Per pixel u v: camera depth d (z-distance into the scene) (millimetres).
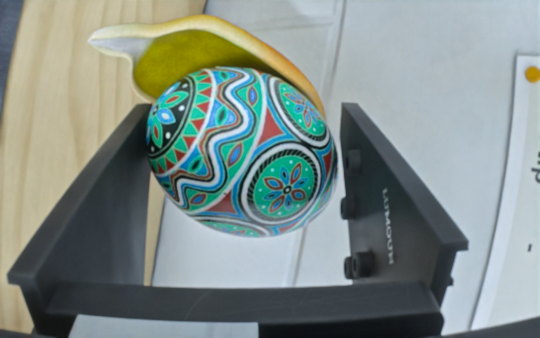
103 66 258
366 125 104
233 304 54
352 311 53
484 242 165
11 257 226
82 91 250
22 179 228
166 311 52
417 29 199
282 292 57
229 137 97
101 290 55
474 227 170
